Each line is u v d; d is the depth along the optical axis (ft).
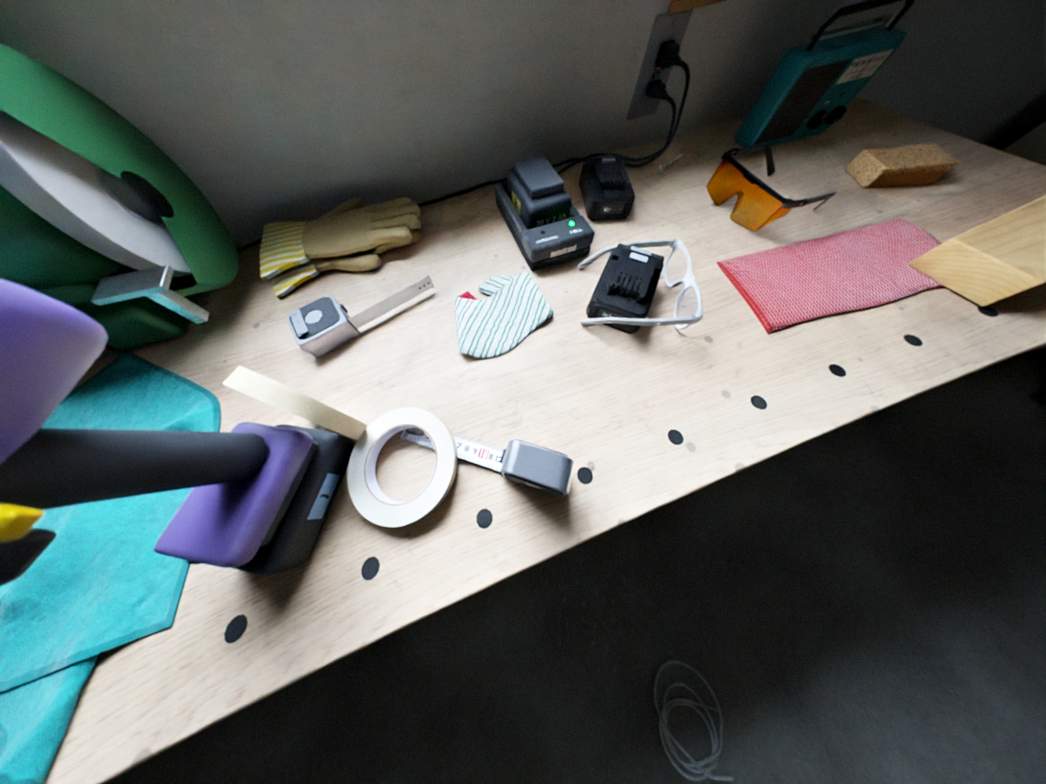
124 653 0.735
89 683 0.714
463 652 2.908
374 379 1.072
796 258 1.287
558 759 2.573
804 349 1.078
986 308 1.136
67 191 0.781
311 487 0.768
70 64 0.943
